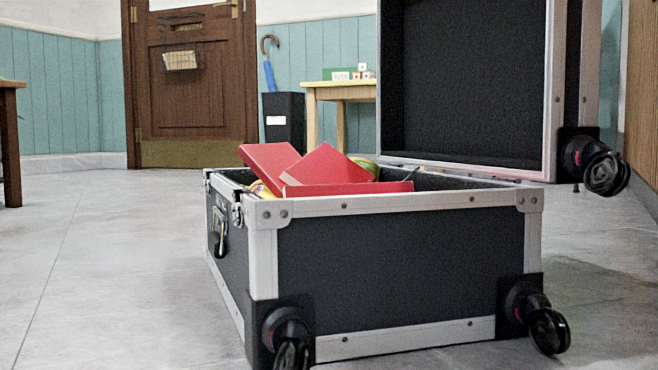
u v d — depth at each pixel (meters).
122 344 0.693
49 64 3.677
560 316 0.633
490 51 0.890
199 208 1.920
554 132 0.690
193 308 0.832
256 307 0.594
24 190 2.587
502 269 0.687
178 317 0.792
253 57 3.489
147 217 1.728
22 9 3.499
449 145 1.023
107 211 1.866
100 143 4.081
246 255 0.642
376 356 0.648
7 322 0.778
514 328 0.695
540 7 0.774
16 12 3.463
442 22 1.030
